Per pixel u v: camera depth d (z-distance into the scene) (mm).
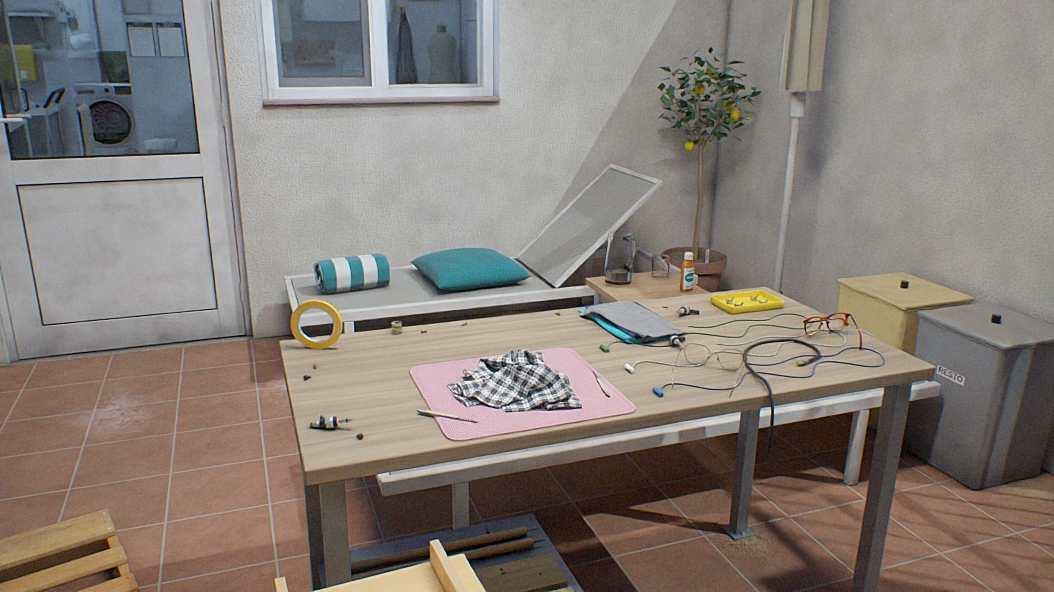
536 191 4142
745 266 4306
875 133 3350
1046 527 2448
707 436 2379
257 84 3530
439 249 4051
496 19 3849
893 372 1670
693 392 1564
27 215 3424
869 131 3380
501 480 2667
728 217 4410
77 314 3608
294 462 2761
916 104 3137
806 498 2585
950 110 2993
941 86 3020
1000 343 2484
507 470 2168
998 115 2809
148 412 3107
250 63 3496
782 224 3451
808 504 2552
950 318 2700
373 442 1358
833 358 1738
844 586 2174
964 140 2949
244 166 3612
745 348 1788
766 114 4013
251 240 3718
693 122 4342
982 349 2540
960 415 2649
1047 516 2505
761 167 4092
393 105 3761
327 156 3725
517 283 3693
